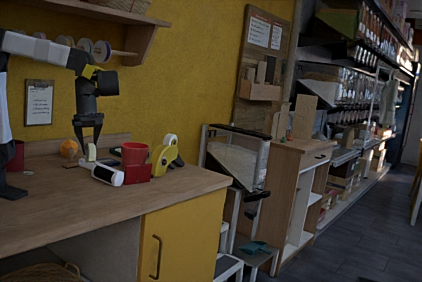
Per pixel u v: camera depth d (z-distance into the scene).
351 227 3.406
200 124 2.257
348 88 3.175
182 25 1.932
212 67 2.229
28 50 0.919
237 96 2.479
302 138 2.614
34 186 1.080
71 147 1.310
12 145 1.003
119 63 1.653
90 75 0.938
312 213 2.905
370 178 4.930
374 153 5.398
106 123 1.670
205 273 1.480
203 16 2.054
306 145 2.383
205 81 2.203
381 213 3.888
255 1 2.460
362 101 3.693
